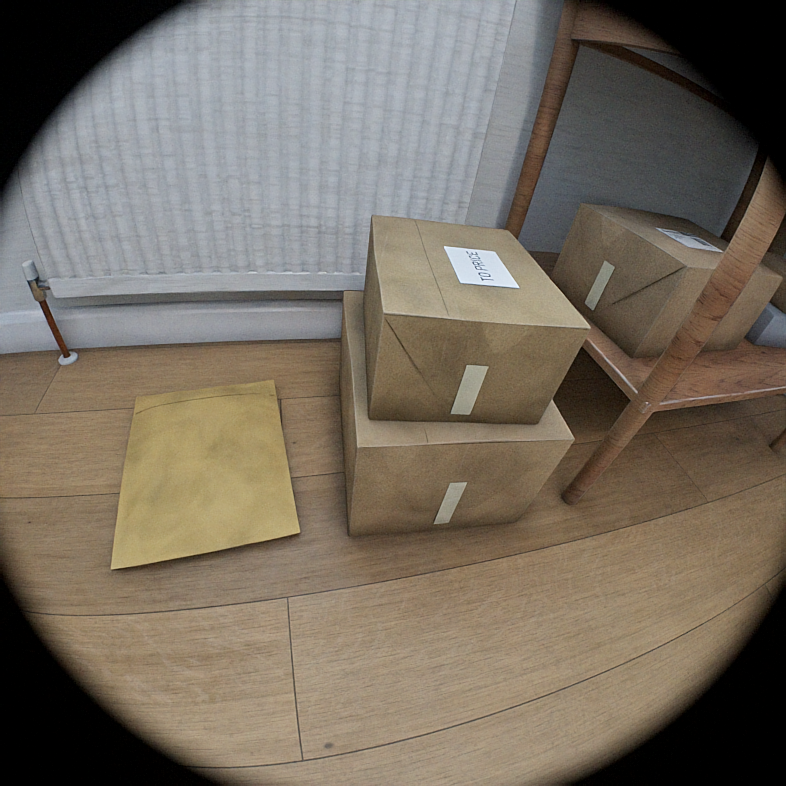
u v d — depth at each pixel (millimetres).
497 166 752
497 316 375
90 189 545
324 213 677
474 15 505
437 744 382
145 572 478
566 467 720
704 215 941
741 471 769
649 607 527
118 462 595
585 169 792
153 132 523
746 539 632
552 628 496
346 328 586
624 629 500
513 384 425
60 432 617
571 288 664
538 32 590
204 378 770
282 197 641
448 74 560
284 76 519
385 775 352
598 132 739
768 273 525
